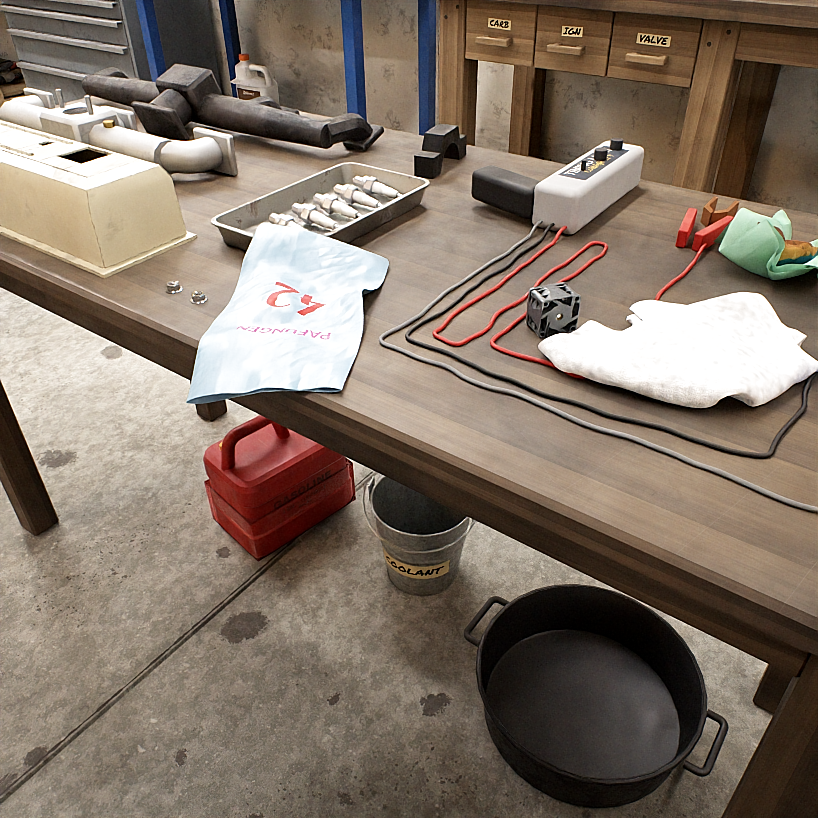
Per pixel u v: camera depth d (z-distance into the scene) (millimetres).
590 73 2005
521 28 2058
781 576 458
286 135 1129
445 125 1076
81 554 1553
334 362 652
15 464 1491
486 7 2089
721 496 516
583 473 538
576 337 641
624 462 547
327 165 1100
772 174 2377
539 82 2629
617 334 656
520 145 2752
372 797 1138
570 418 586
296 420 761
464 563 1516
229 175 1071
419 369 652
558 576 1484
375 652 1348
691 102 1886
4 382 2082
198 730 1231
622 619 1322
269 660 1338
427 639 1369
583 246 854
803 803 580
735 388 574
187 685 1300
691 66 1847
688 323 639
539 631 1368
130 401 1997
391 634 1379
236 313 729
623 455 553
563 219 868
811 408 596
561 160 2790
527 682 1290
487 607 1299
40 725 1243
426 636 1374
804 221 902
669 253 835
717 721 1124
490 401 612
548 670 1308
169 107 1186
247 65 3223
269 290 741
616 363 611
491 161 1102
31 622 1414
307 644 1364
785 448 557
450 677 1304
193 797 1143
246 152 1157
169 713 1257
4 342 2260
